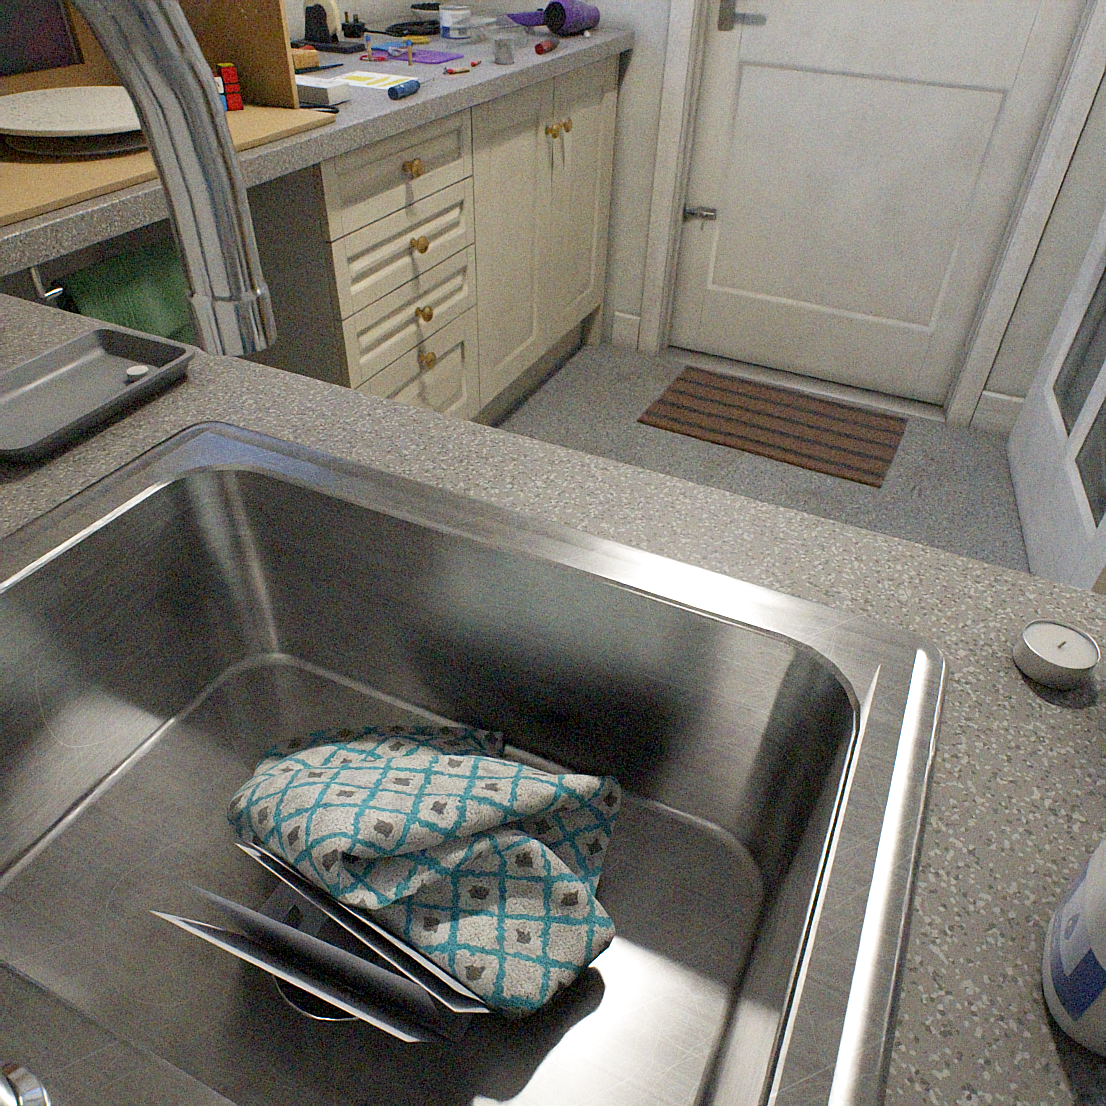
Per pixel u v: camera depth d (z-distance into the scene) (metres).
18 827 0.534
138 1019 0.470
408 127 1.518
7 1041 0.301
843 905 0.351
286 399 0.670
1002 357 2.376
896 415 2.544
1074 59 1.952
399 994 0.437
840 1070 0.302
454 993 0.432
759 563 0.528
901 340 2.541
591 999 0.486
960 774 0.408
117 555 0.554
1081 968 0.300
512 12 2.413
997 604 0.505
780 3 2.195
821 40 2.203
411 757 0.515
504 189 1.979
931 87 2.167
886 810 0.388
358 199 1.525
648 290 2.697
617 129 2.472
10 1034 0.303
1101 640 0.484
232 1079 0.449
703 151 2.478
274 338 0.280
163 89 0.222
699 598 0.497
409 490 0.572
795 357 2.709
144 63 0.216
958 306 2.421
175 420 0.640
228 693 0.656
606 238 2.644
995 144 2.169
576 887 0.484
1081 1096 0.301
